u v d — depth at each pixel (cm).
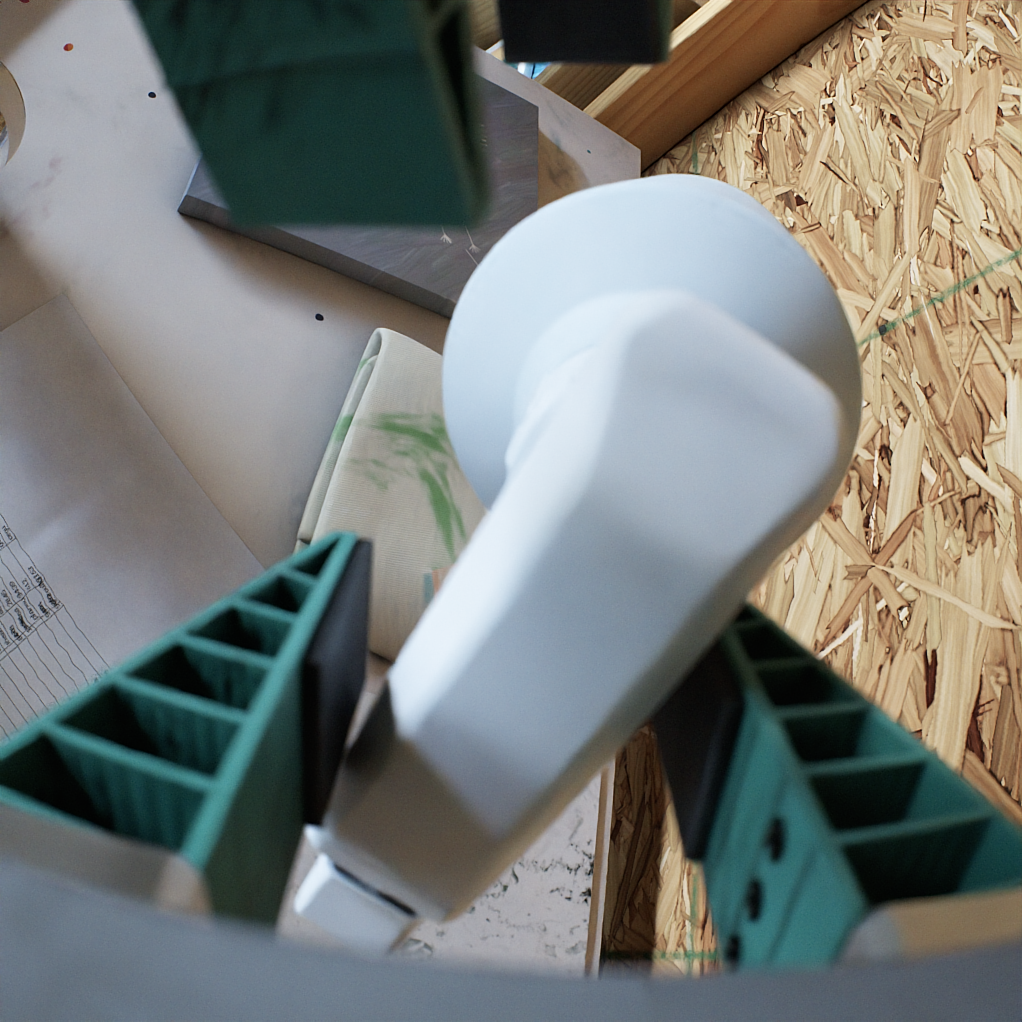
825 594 52.5
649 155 90.6
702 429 7.1
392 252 54.9
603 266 13.8
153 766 5.7
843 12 70.2
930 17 60.2
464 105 5.3
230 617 8.5
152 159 48.0
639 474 7.1
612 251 13.8
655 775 58.8
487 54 73.1
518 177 65.5
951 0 58.3
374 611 45.5
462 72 5.1
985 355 47.7
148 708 6.7
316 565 10.2
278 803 7.1
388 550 46.7
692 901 51.4
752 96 79.9
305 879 39.4
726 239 13.7
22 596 35.6
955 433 48.1
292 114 5.2
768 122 75.9
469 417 15.7
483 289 15.1
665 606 7.4
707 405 7.2
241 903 5.8
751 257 13.7
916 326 53.3
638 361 7.2
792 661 8.7
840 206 63.5
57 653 35.9
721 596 7.3
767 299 13.7
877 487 52.0
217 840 5.2
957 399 48.7
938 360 50.9
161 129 49.1
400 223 5.8
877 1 67.2
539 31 9.5
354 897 9.9
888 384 53.9
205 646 7.5
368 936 10.2
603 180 75.7
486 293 15.0
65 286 42.0
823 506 15.4
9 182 41.1
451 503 50.4
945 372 50.1
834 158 66.0
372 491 47.4
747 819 7.5
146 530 41.0
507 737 8.3
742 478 7.2
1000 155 50.3
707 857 8.5
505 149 65.9
